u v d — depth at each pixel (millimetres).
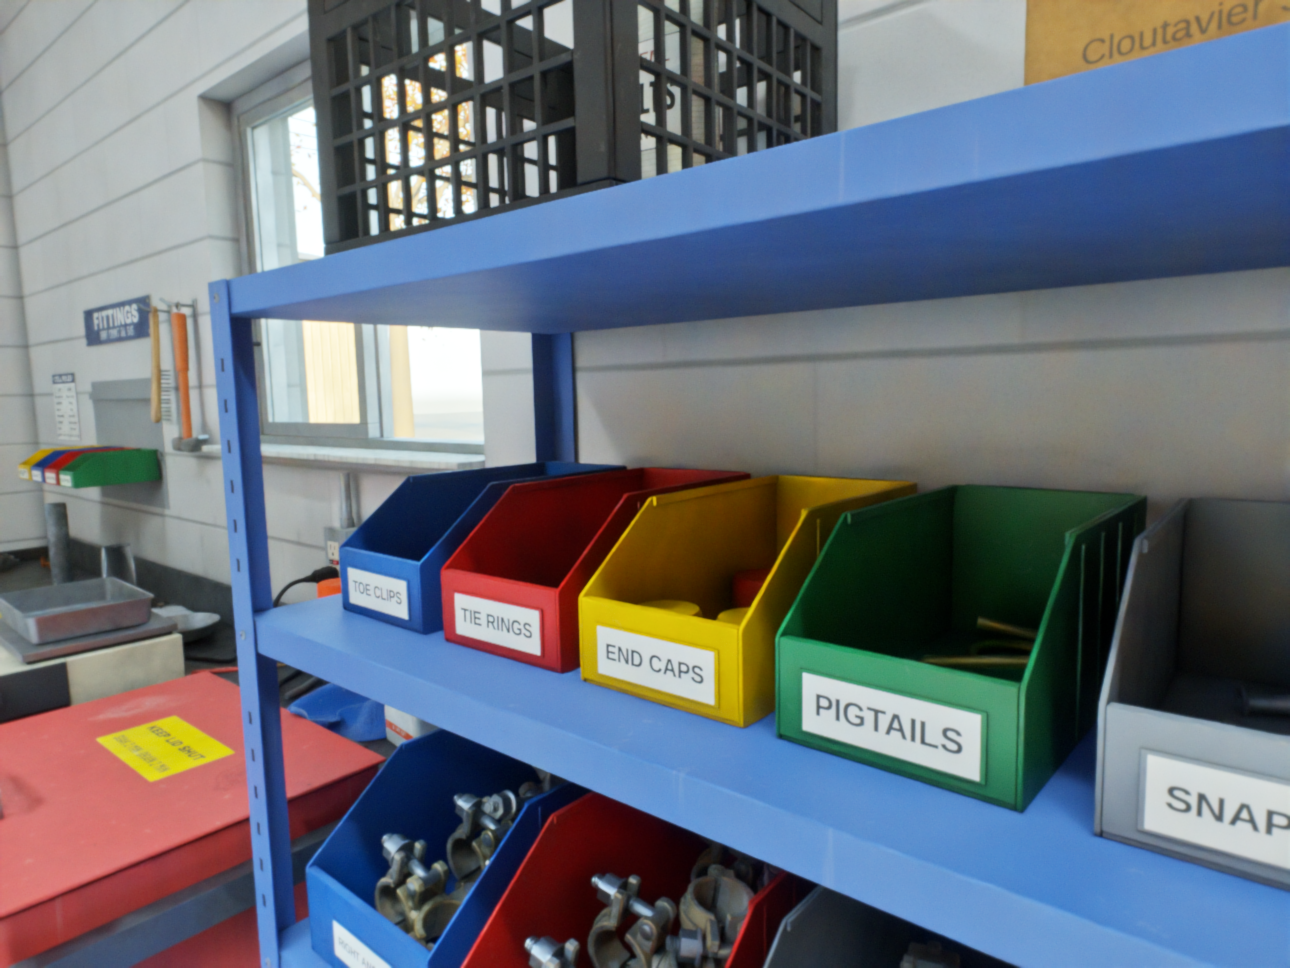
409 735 1156
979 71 726
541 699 563
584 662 590
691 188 407
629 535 622
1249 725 486
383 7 628
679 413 981
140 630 1427
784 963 575
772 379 893
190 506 1970
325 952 798
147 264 1993
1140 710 364
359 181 670
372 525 827
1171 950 303
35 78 2392
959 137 322
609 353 1044
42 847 853
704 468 965
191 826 887
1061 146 300
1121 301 673
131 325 2090
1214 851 348
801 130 710
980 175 319
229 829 900
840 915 640
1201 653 571
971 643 622
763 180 380
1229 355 630
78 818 910
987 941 347
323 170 700
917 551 626
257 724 791
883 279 609
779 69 777
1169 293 651
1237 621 556
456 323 898
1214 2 354
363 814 851
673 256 481
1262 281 613
